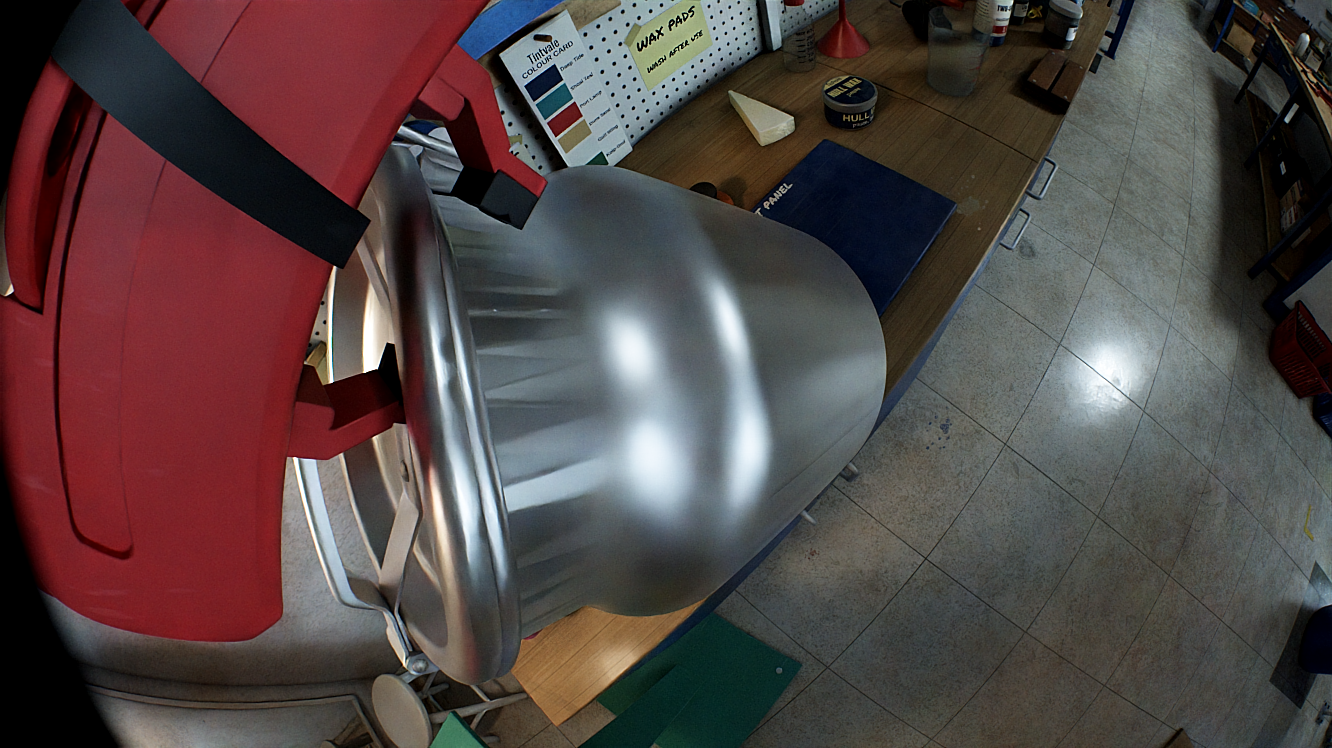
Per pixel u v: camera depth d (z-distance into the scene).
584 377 0.112
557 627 0.413
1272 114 1.369
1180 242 1.387
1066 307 1.381
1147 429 1.114
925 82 0.727
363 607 0.096
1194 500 0.943
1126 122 1.755
